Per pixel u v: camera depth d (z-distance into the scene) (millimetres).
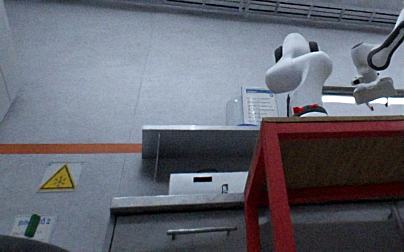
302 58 1289
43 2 2569
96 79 2158
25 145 1751
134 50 2418
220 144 1873
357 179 1155
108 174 1739
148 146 1784
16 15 2408
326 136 912
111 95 2095
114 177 1735
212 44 2653
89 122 1928
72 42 2341
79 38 2383
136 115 2031
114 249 977
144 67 2323
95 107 2008
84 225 1547
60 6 2579
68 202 1602
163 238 1027
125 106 2060
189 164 1879
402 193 1200
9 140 1752
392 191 1181
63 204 1591
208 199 1105
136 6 2785
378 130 937
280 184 765
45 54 2212
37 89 2008
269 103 2320
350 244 1141
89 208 1603
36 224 995
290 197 1098
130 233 1017
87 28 2472
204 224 1083
